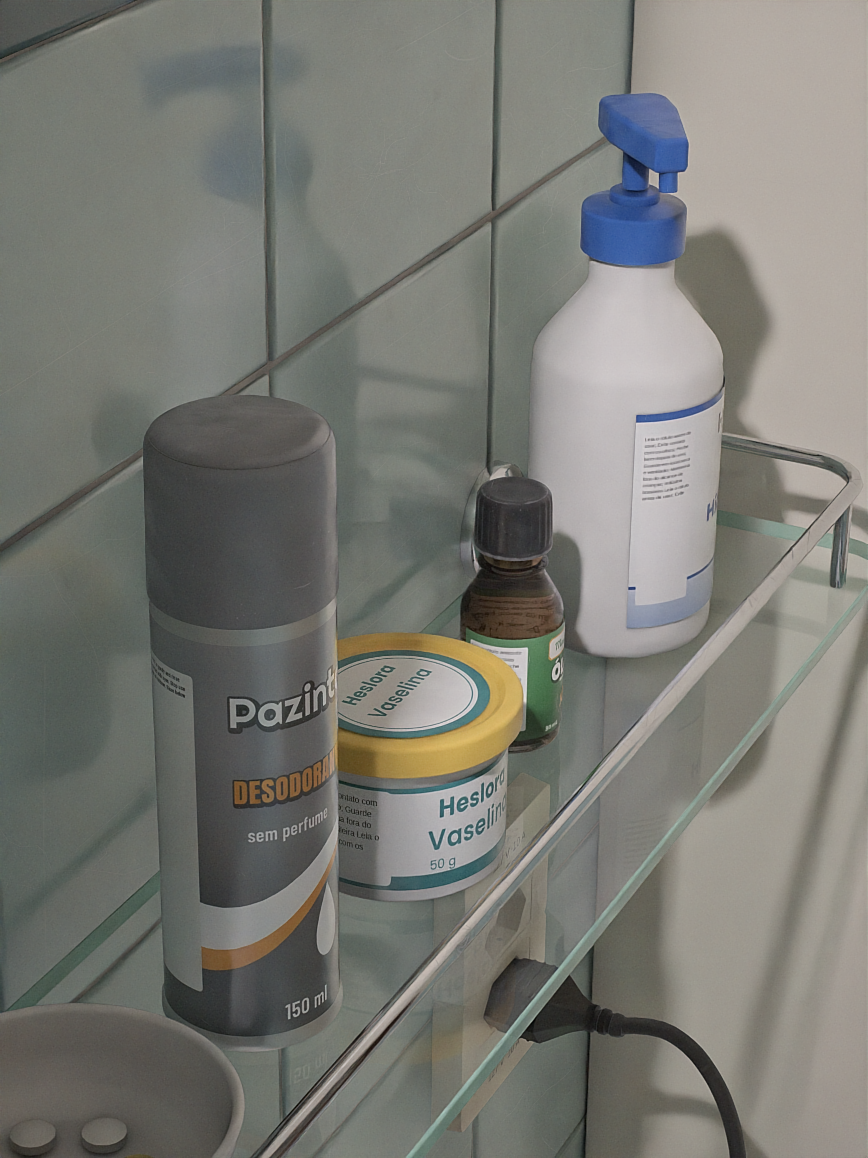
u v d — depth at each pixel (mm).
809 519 1059
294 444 650
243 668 663
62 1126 671
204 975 706
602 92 1000
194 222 755
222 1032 711
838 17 973
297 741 677
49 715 741
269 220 796
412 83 859
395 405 897
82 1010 678
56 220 693
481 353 951
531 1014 733
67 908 771
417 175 876
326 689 680
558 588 899
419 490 928
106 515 746
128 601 766
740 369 1047
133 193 723
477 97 905
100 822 778
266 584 654
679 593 897
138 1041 677
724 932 1156
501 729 761
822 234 1009
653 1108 1212
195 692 668
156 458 649
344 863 772
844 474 958
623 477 873
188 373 770
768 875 1135
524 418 998
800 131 997
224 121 758
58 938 770
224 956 701
